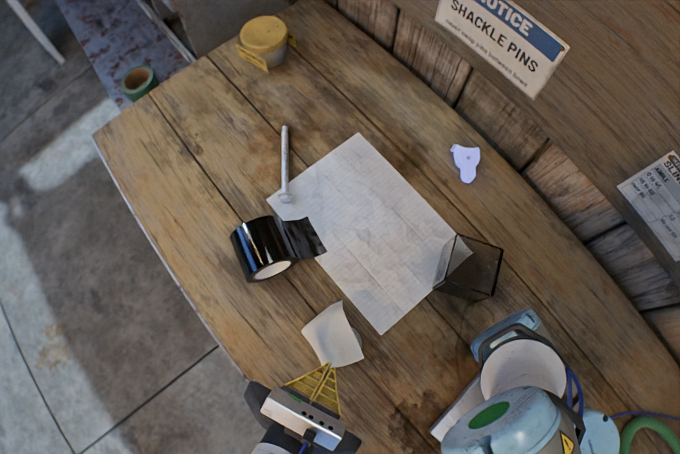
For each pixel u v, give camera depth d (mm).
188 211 651
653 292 571
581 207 621
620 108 405
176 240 634
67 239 1557
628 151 433
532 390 204
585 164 515
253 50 688
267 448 384
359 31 783
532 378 286
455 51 591
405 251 634
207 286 612
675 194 401
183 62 1000
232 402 1374
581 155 512
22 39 1976
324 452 418
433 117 716
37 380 1356
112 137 697
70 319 1447
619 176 471
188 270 619
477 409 231
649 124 382
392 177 674
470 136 705
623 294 615
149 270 1523
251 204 656
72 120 1755
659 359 575
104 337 1431
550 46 435
